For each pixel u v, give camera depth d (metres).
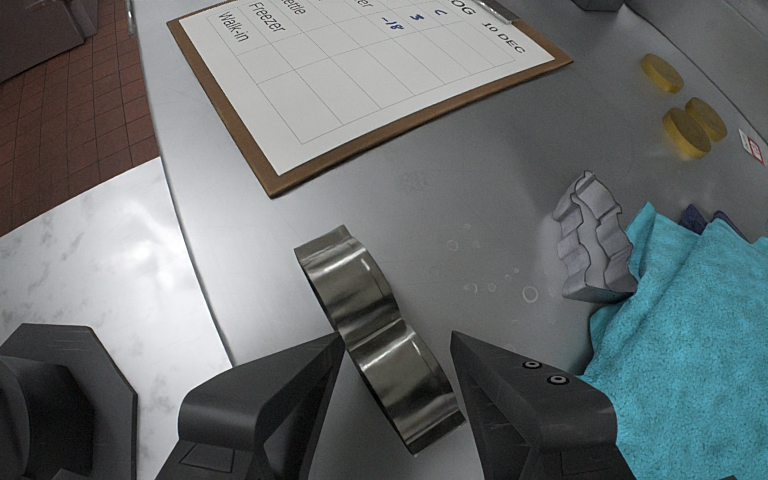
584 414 0.064
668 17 0.389
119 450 0.215
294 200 0.187
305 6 0.265
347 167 0.201
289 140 0.198
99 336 0.257
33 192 1.043
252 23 0.245
